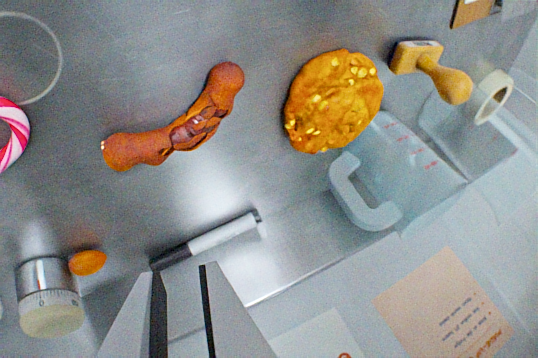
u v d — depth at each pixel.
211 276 0.077
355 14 0.223
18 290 0.232
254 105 0.249
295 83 0.242
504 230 0.410
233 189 0.321
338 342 0.330
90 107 0.180
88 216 0.248
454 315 0.342
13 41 0.127
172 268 0.358
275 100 0.256
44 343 0.295
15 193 0.192
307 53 0.233
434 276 0.373
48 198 0.212
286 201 0.392
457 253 0.391
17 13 0.119
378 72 0.289
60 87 0.160
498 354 0.309
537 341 0.311
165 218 0.302
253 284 0.348
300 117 0.262
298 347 0.328
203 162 0.271
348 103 0.257
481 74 0.396
